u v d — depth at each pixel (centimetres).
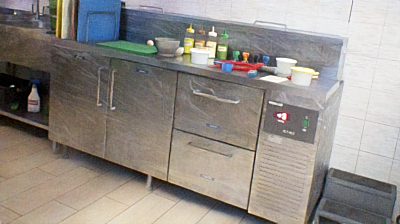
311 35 224.4
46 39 270.8
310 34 224.7
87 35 250.2
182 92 216.4
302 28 256.6
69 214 213.1
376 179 247.4
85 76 247.3
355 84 246.1
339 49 219.0
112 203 228.9
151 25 273.2
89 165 273.7
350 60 245.7
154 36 273.2
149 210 226.1
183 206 234.7
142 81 227.8
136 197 238.7
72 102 255.2
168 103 221.5
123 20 283.6
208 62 229.7
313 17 252.6
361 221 215.9
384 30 235.0
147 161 233.2
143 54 231.6
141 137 233.1
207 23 253.6
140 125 232.3
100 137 247.8
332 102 208.1
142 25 276.6
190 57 240.7
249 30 241.5
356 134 249.5
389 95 238.1
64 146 277.4
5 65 394.1
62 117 261.0
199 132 214.6
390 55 235.2
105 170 269.0
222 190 212.6
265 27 242.4
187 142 218.9
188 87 214.3
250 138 201.4
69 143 261.0
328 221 236.9
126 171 271.2
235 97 202.4
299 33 227.3
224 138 208.1
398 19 230.9
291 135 192.1
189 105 215.4
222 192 212.7
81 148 256.6
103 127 245.7
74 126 257.0
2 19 361.9
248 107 199.8
